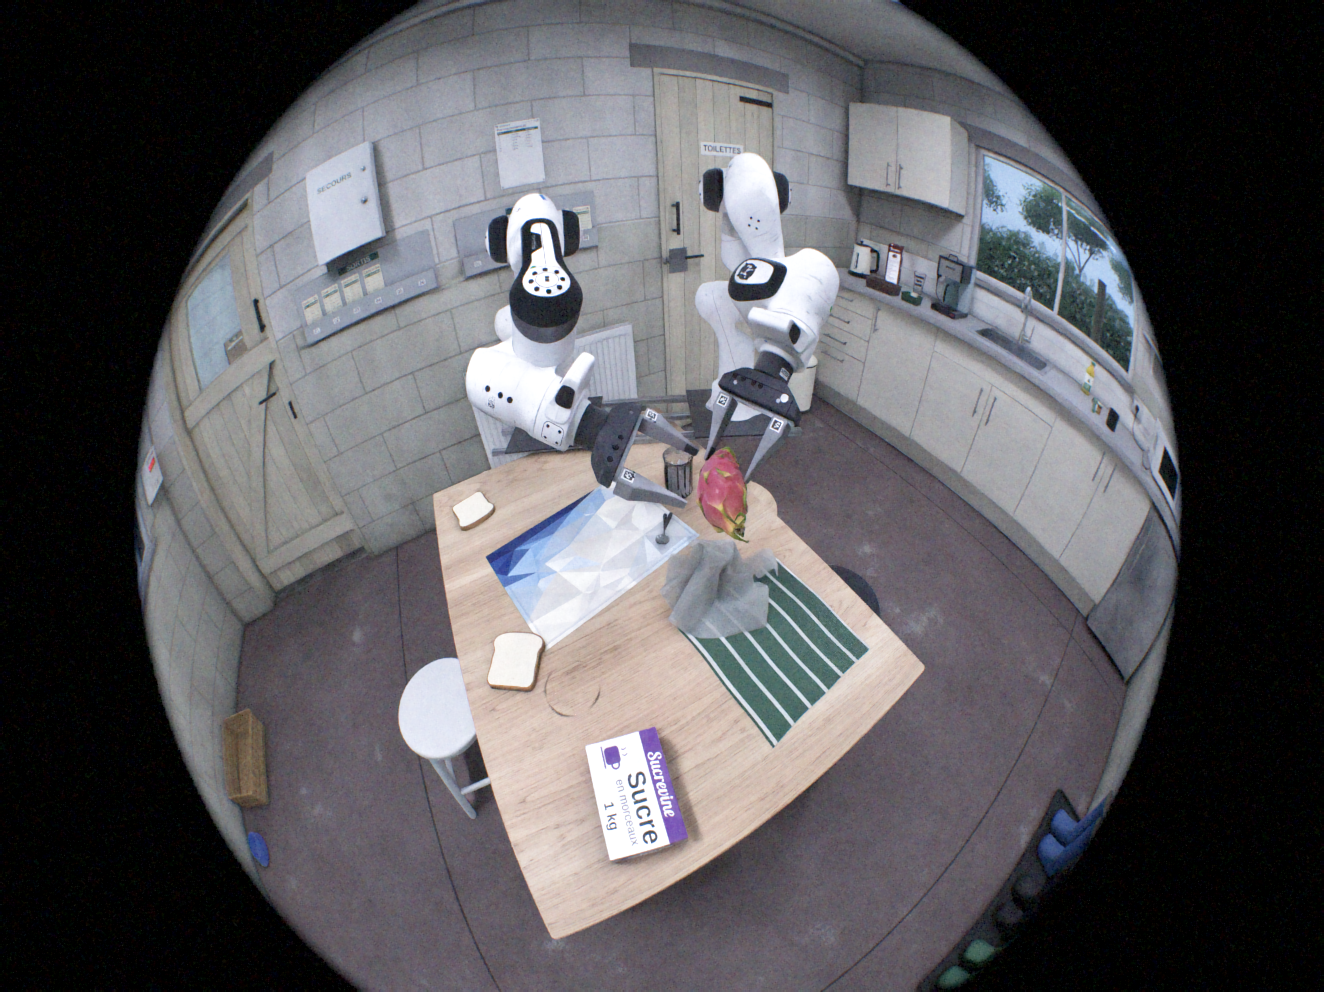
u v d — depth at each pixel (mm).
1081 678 1126
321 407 1435
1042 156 802
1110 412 1011
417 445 1828
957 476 2084
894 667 671
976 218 1616
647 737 575
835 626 748
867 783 1123
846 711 626
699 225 1944
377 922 725
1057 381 1332
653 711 658
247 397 1223
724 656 725
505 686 681
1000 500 1784
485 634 775
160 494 808
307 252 1038
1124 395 1034
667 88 1386
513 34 904
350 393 1495
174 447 868
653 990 708
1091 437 1126
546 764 594
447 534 988
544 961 766
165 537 843
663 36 1174
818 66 1517
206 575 1266
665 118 1491
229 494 1340
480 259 1497
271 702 1281
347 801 1052
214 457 1191
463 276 1525
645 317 2121
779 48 1376
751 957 769
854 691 650
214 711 957
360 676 1461
